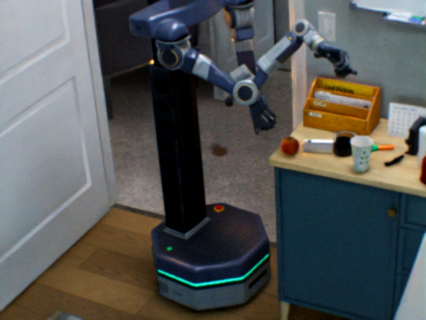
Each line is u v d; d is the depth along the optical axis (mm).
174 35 3081
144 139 5144
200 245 3728
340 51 2938
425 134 3010
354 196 3138
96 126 4216
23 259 3875
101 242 4241
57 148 3969
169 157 3626
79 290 3914
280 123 5199
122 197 4594
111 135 5219
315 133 3366
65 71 3914
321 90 3415
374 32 3298
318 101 3390
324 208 3229
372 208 3123
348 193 3145
